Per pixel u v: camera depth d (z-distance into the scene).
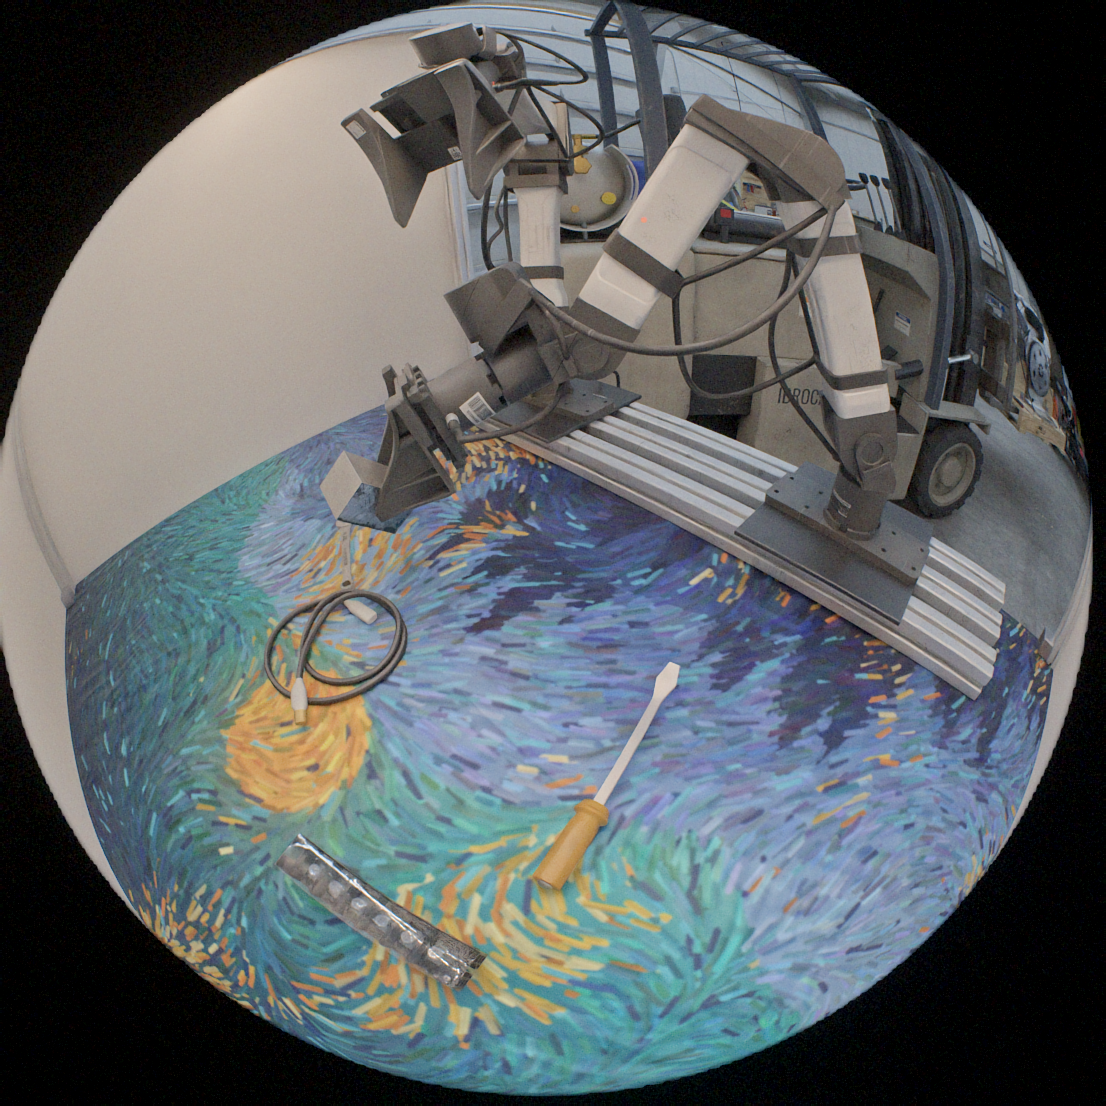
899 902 0.210
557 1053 0.173
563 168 0.532
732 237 1.315
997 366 1.278
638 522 0.583
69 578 0.545
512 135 0.279
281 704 0.414
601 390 0.767
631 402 0.736
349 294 0.758
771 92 4.393
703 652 0.435
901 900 0.210
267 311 0.669
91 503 0.558
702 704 0.394
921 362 1.346
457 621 0.486
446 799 0.345
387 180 0.282
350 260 0.724
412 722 0.400
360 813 0.334
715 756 0.355
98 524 0.582
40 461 0.430
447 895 0.284
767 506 0.515
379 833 0.321
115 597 0.540
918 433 1.435
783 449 1.496
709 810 0.321
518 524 0.595
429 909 0.275
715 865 0.286
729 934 0.241
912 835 0.256
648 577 0.513
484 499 0.640
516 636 0.467
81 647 0.460
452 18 1.671
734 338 0.244
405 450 0.421
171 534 0.648
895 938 0.177
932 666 0.370
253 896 0.263
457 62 0.200
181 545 0.622
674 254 0.334
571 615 0.482
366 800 0.343
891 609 0.386
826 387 0.397
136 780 0.325
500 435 0.399
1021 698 0.306
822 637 0.430
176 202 0.427
